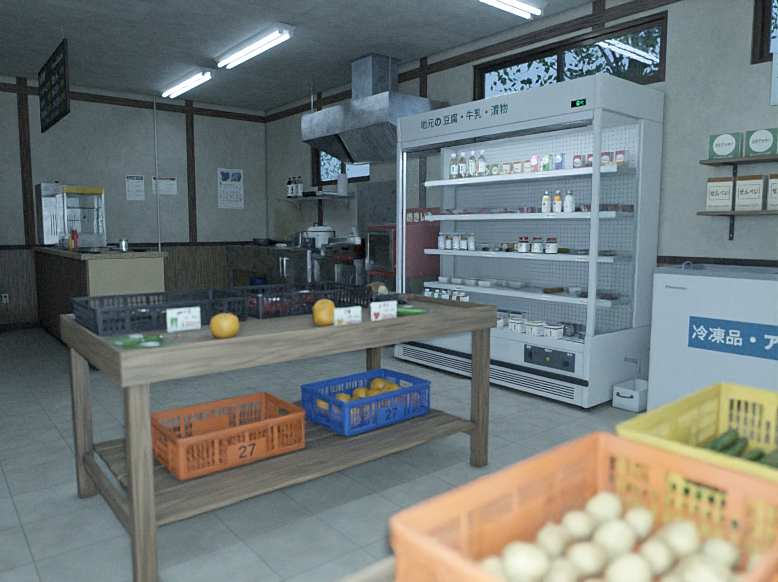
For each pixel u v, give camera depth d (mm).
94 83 6370
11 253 6166
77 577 1801
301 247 6854
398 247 4720
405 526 737
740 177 3279
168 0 4051
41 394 3800
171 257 7254
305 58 5464
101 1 4057
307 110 7056
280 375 4323
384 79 5416
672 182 3725
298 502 2315
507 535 914
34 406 3542
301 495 2376
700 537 947
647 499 1016
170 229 7218
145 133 6934
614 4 3945
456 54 5109
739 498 897
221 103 7432
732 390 1409
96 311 1981
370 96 4970
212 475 2078
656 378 3239
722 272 2934
